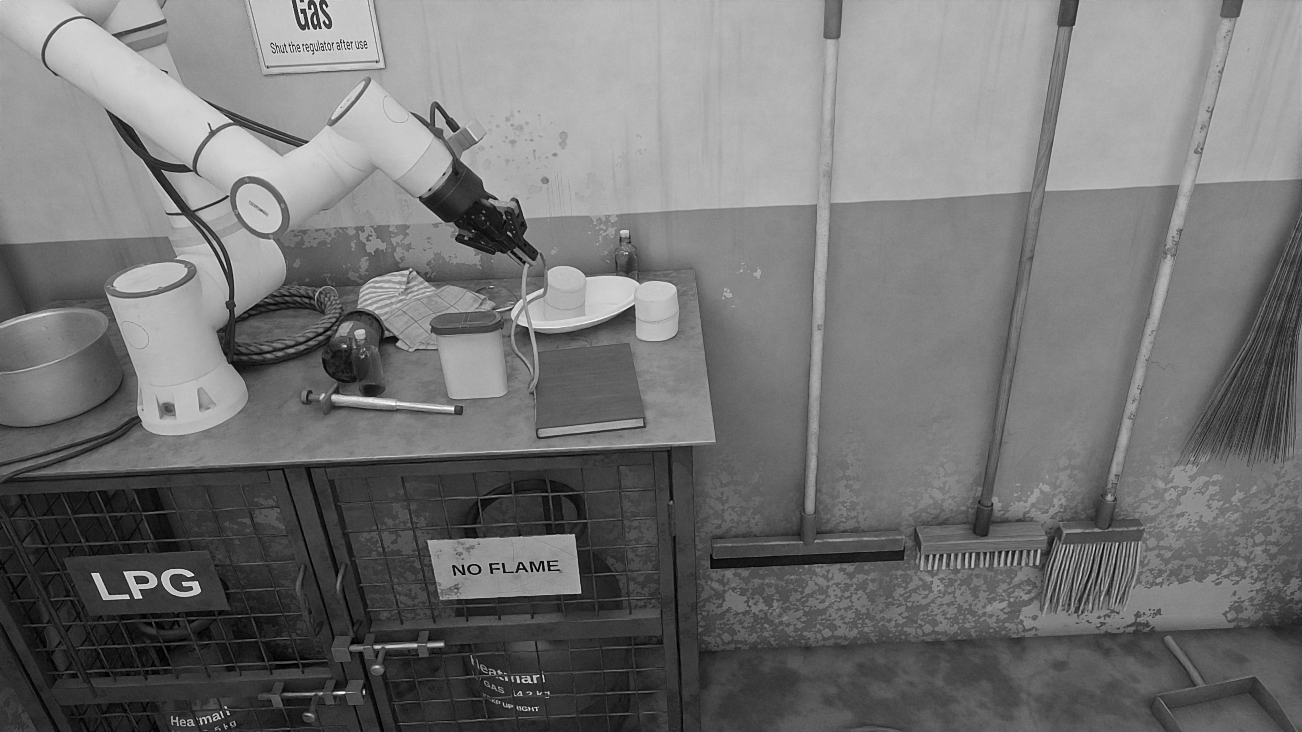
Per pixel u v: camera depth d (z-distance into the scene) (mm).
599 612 1543
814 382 1813
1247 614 2235
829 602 2198
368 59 1560
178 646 1884
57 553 1843
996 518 2077
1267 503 2066
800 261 1760
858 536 2018
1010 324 1764
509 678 1607
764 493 2034
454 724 2084
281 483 1381
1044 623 2241
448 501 2033
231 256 1412
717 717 2110
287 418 1398
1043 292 1799
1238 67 1591
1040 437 1969
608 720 1664
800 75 1587
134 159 1645
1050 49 1572
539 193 1686
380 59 1561
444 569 1467
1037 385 1904
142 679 1600
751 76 1587
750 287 1785
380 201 1689
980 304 1810
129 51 1157
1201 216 1725
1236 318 1833
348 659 1523
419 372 1492
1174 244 1678
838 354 1862
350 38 1543
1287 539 2119
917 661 2216
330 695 1568
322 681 1591
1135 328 1841
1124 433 1885
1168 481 2032
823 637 2255
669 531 1435
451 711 2114
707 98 1605
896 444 1973
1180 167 1678
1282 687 2108
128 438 1373
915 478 2019
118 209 1690
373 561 2116
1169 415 1946
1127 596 2102
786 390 1902
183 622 2202
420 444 1326
